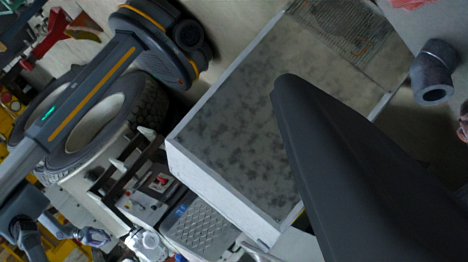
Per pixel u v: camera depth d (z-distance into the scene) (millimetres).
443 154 3324
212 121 2548
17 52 7503
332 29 2670
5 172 3903
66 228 4544
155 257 4374
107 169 4922
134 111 5237
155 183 4470
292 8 2726
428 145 3360
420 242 55
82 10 5560
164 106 5457
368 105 2587
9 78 8925
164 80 4438
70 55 7150
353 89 2600
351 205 61
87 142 5838
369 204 60
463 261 67
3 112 8753
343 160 65
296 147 71
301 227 3408
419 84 888
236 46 4020
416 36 935
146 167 5169
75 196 5215
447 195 77
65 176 5118
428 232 66
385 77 2615
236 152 2523
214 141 2530
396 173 73
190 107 5654
